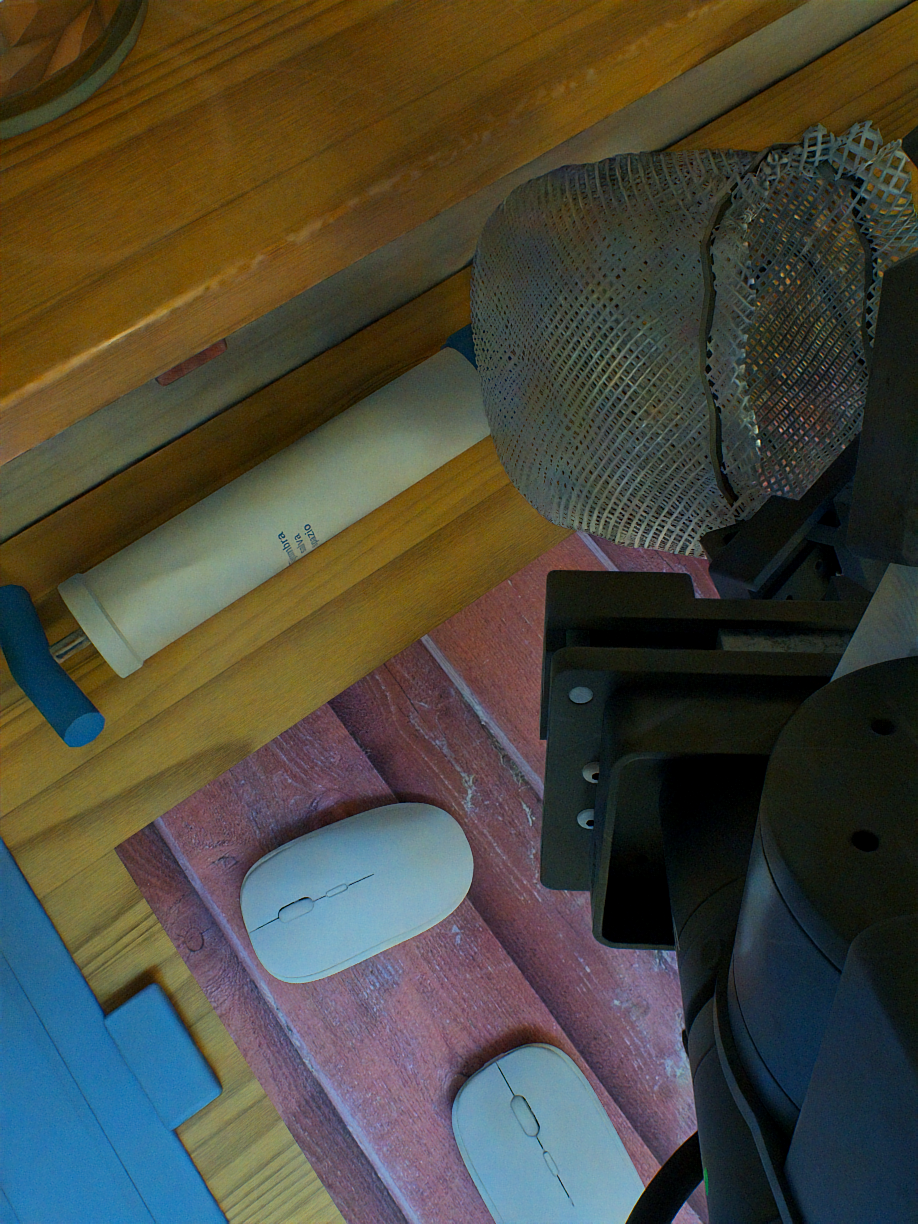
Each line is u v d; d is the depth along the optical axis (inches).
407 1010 20.27
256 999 20.27
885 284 5.94
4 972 20.14
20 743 21.93
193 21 10.03
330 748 22.01
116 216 9.22
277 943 19.95
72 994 20.08
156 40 9.94
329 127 9.62
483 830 21.49
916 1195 3.76
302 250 9.38
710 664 8.35
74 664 22.55
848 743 5.12
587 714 8.61
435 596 23.29
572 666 8.35
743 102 28.85
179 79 9.78
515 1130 18.74
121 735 22.04
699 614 8.83
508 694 22.50
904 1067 3.73
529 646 22.89
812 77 28.82
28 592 23.09
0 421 8.71
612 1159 18.70
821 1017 4.67
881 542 5.65
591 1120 18.97
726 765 8.24
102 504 23.87
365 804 21.62
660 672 8.29
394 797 21.68
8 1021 19.89
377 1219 19.03
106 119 9.59
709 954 7.24
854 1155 4.29
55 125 9.56
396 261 24.66
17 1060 19.66
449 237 25.23
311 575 23.39
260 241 9.16
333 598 23.21
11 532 23.72
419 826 20.70
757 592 11.50
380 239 9.95
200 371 23.35
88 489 24.24
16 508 23.14
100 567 21.33
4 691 22.31
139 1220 18.76
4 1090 19.48
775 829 4.75
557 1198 18.21
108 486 24.03
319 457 21.98
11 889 20.72
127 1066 19.67
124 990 20.31
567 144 25.22
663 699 8.26
